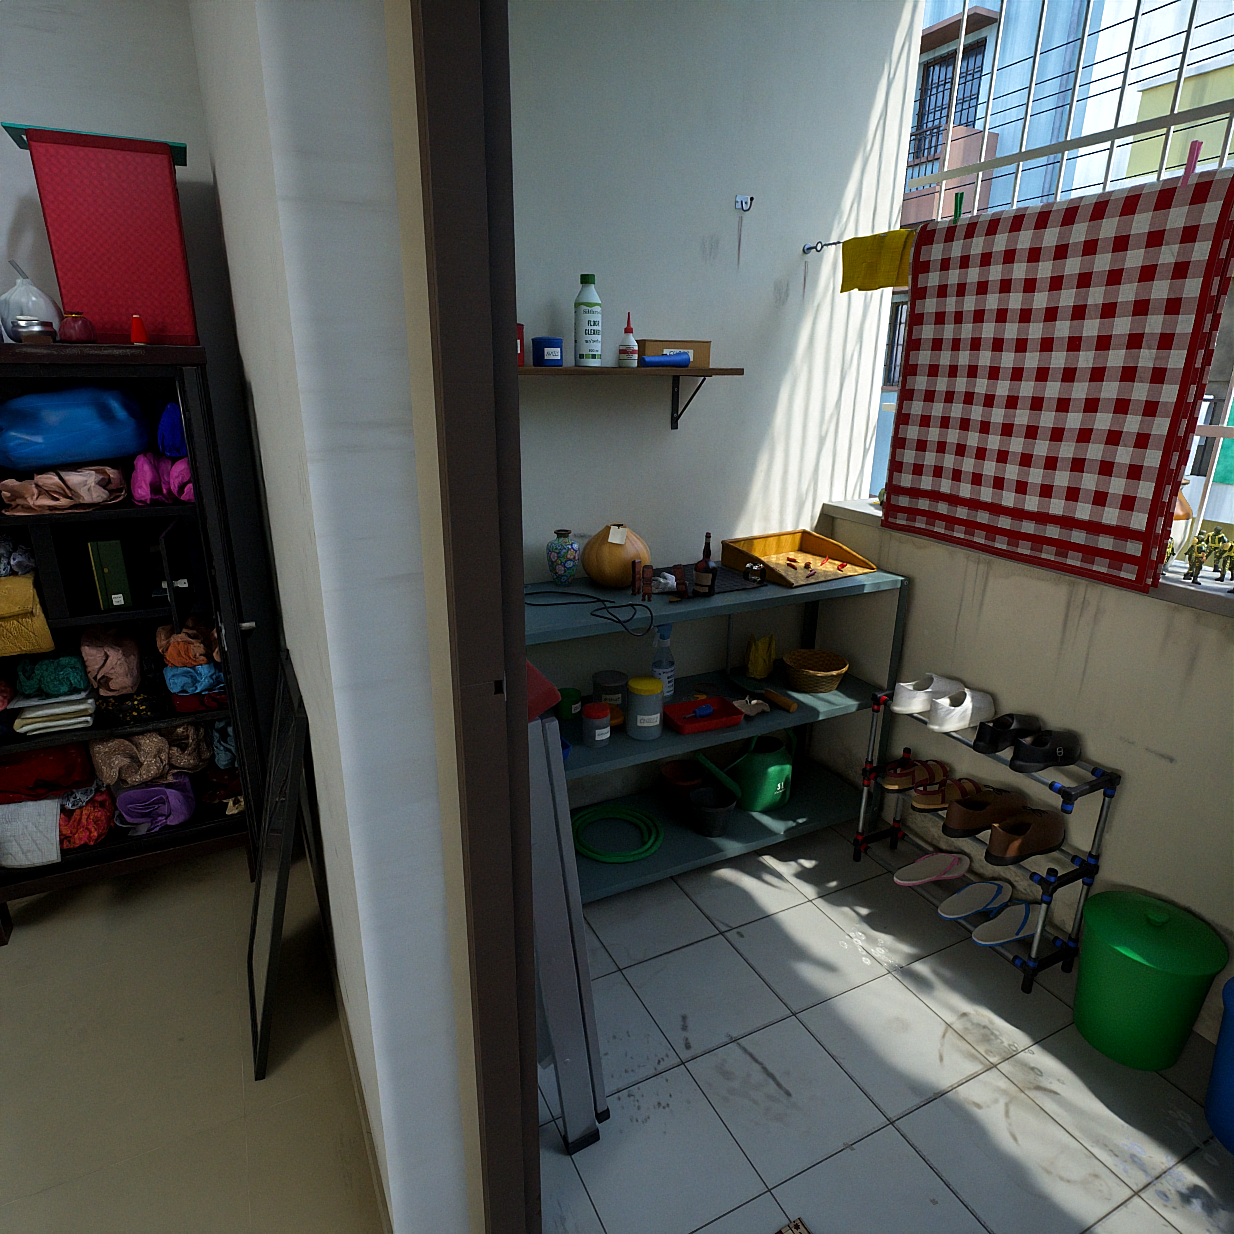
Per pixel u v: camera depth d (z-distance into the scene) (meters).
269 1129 1.520
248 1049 1.695
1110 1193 1.415
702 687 2.398
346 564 0.873
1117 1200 1.403
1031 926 1.970
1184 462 1.466
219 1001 1.821
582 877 2.112
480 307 0.819
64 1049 1.691
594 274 1.904
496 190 0.802
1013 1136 1.516
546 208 1.898
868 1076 1.643
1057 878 1.788
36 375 1.704
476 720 0.959
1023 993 1.864
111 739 2.055
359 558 0.878
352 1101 1.579
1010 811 1.961
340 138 0.754
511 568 0.932
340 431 0.830
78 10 1.862
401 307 0.822
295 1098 1.584
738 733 2.122
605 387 2.102
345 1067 1.654
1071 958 1.907
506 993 1.107
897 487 2.042
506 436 0.882
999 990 1.872
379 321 0.816
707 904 2.159
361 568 0.882
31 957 1.948
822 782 2.603
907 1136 1.516
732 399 2.291
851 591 2.157
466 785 0.979
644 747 2.022
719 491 2.364
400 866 1.016
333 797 1.133
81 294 1.763
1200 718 1.666
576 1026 1.382
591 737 2.005
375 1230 1.345
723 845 2.258
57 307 1.822
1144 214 1.438
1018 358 1.696
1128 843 1.843
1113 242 1.490
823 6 2.065
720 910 2.136
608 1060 1.675
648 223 2.023
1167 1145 1.503
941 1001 1.838
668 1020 1.778
